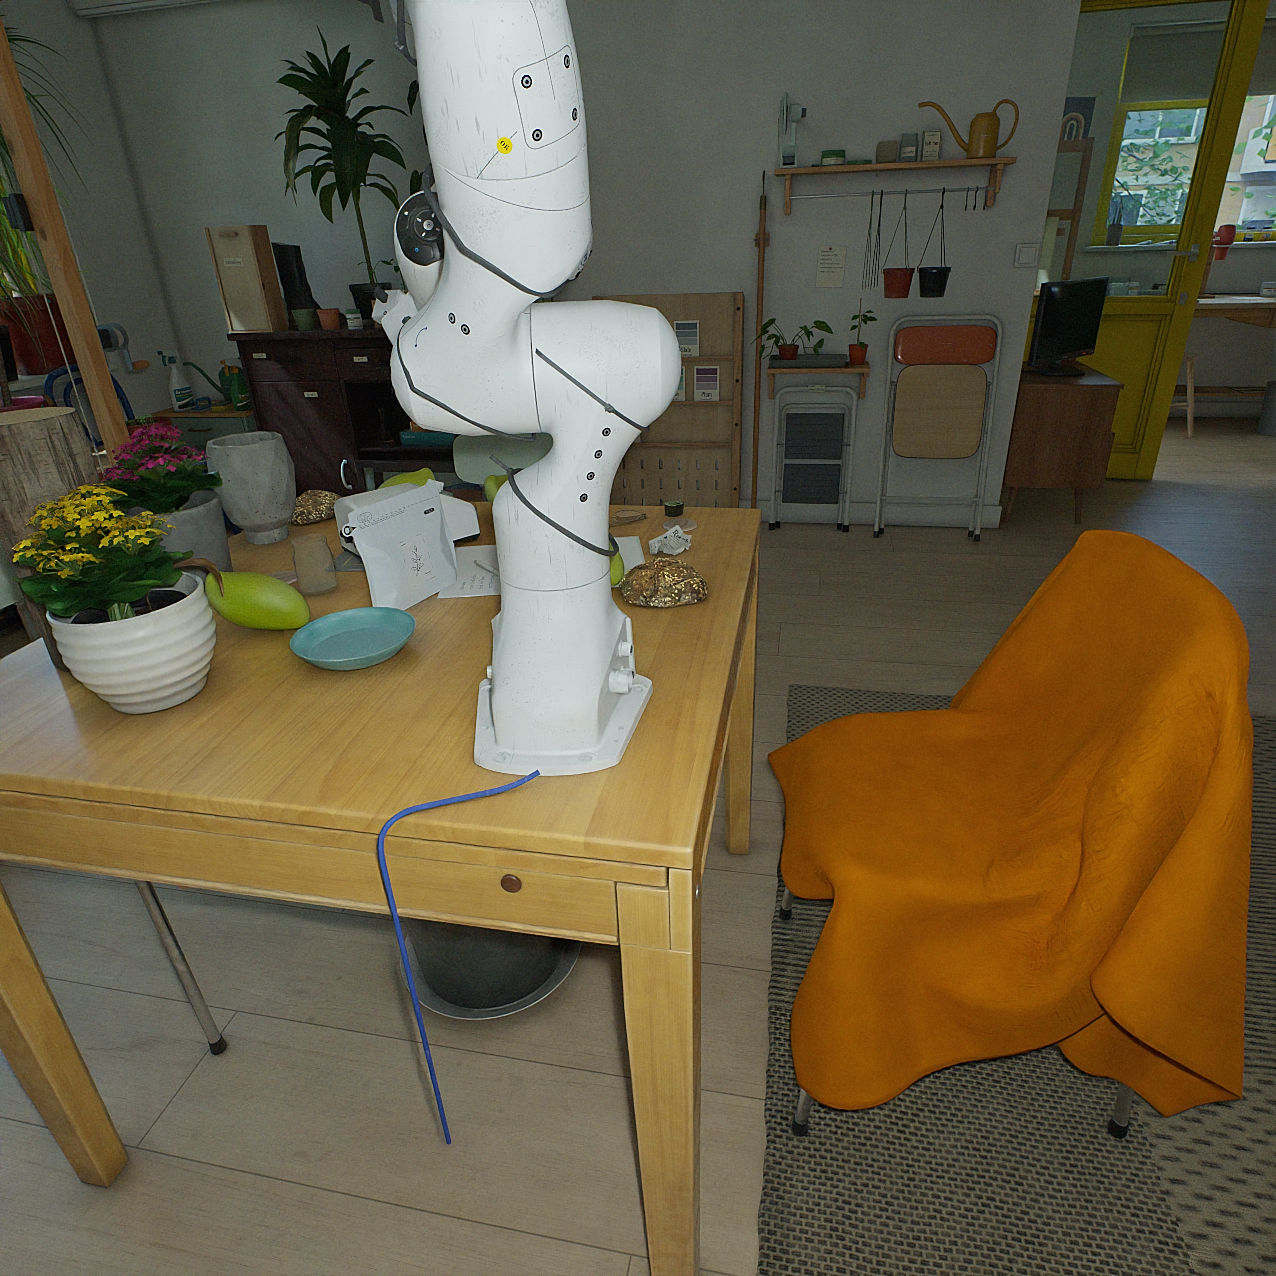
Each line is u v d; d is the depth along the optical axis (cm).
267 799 71.6
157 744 80.4
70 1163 112.9
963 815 107.9
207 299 375.0
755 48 290.4
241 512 129.6
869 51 284.1
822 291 321.9
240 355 343.7
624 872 66.4
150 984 146.3
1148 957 84.7
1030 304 309.3
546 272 58.7
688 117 304.3
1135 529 341.7
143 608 90.3
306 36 317.5
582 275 337.4
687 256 326.1
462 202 54.7
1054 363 344.5
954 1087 122.5
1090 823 90.1
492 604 108.5
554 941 141.8
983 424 325.1
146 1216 110.4
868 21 280.4
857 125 294.7
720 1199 110.0
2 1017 98.0
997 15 272.5
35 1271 104.6
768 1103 121.4
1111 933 89.5
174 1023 138.7
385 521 104.9
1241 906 84.3
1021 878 95.1
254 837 73.7
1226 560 307.3
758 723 217.3
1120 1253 101.5
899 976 102.6
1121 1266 100.2
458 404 68.1
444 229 58.8
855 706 222.0
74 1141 109.4
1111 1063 104.3
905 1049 102.5
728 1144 116.7
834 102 293.0
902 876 98.0
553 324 66.9
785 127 289.9
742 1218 107.7
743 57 292.4
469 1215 109.3
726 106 300.2
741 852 171.3
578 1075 127.4
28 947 99.0
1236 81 327.0
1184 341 371.9
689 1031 73.5
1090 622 109.1
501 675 75.4
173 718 84.8
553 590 75.9
